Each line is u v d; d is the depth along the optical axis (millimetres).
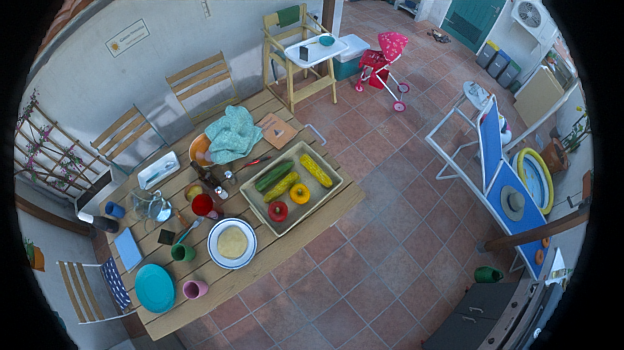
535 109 1847
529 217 1232
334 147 1852
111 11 687
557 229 639
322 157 993
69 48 610
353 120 1980
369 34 2666
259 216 832
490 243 1297
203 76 1234
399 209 1619
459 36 2780
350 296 1345
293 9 1336
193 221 843
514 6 1384
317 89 1722
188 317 667
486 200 1301
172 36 1127
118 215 793
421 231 1538
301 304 1323
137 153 1628
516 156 1690
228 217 856
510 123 2080
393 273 1408
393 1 3358
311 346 1185
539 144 1960
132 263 723
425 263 1428
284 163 921
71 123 935
